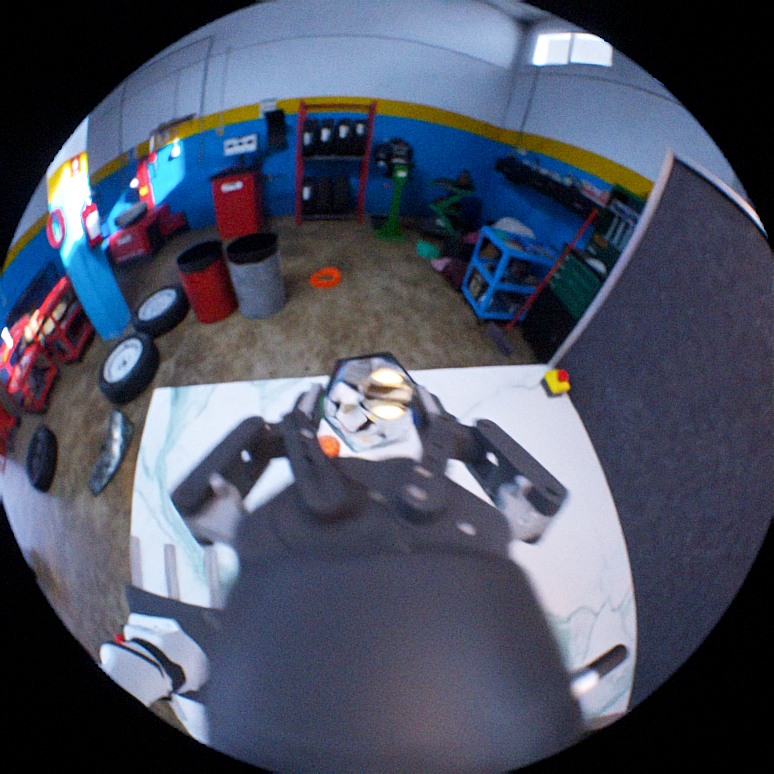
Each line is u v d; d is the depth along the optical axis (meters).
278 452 0.111
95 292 1.084
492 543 0.060
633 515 0.462
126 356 1.274
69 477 0.735
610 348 0.581
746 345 0.143
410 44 1.178
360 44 1.138
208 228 2.879
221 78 1.034
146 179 1.696
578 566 0.437
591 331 0.642
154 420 0.511
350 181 2.975
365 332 1.862
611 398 0.589
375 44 1.160
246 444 0.093
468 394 0.707
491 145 2.609
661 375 0.414
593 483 0.581
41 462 0.528
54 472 0.657
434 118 2.266
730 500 0.151
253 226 2.606
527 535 0.074
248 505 0.458
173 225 2.318
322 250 2.547
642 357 0.474
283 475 0.511
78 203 0.494
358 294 2.125
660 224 0.312
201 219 2.776
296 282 2.138
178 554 0.351
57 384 1.046
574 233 1.937
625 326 0.518
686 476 0.315
